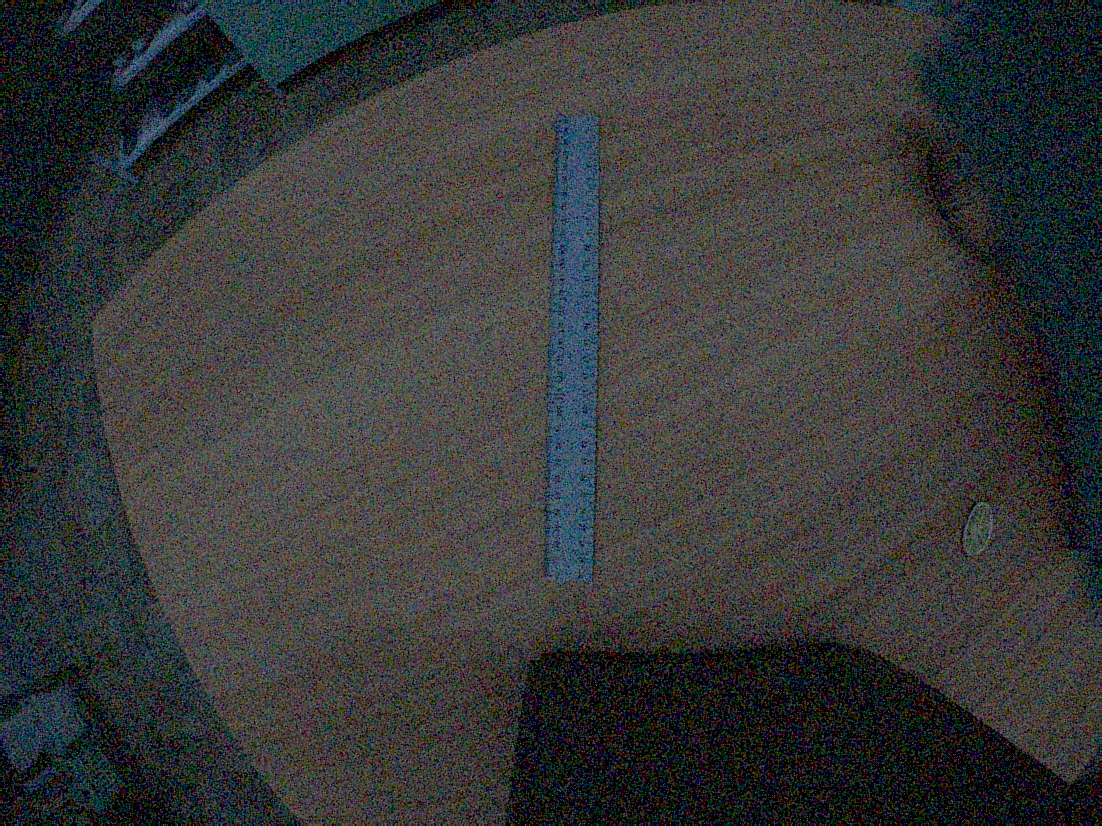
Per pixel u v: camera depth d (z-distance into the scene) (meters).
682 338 0.259
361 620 0.256
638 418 0.259
